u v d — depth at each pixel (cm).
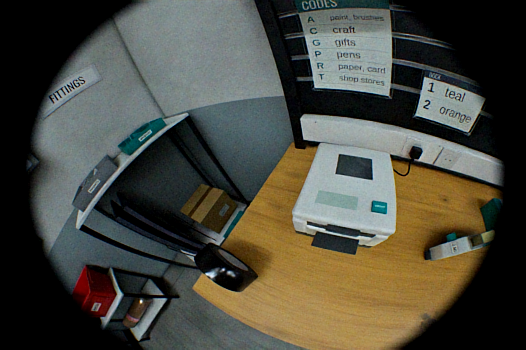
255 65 38.7
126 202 62.0
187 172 123.5
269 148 73.2
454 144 19.8
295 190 43.6
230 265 21.2
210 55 38.9
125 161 47.6
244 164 96.6
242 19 23.3
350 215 21.1
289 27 20.8
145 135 54.5
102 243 55.3
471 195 18.3
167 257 110.9
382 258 22.7
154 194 97.6
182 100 67.9
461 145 18.4
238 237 36.7
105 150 56.9
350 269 23.8
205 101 62.7
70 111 28.1
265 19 19.3
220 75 46.7
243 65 40.0
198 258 22.4
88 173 48.4
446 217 20.4
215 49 36.0
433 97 16.7
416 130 29.5
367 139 37.2
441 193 25.5
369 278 20.5
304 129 46.3
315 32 19.9
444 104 15.6
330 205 23.4
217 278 19.2
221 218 124.3
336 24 15.8
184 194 124.9
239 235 37.1
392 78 20.7
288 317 18.8
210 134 85.0
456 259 11.6
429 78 14.1
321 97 36.4
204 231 129.2
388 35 12.2
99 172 37.4
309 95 37.6
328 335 13.1
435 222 21.5
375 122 34.5
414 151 27.3
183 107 73.0
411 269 17.3
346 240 23.3
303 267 27.4
